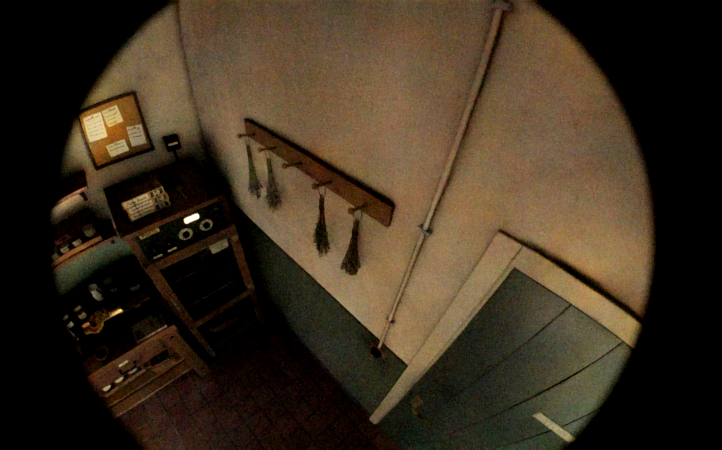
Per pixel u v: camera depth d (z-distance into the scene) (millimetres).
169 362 1921
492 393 821
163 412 1848
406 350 1085
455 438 1158
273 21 735
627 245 386
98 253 1552
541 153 433
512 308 625
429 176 624
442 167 589
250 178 1228
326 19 606
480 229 592
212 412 1915
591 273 453
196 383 2058
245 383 2114
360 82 634
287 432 1882
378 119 651
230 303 1982
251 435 1836
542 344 604
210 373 2133
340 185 855
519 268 552
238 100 1117
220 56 1055
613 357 473
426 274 789
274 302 2366
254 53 877
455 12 414
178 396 1959
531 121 421
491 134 480
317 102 775
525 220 508
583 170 395
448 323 801
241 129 1226
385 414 1685
